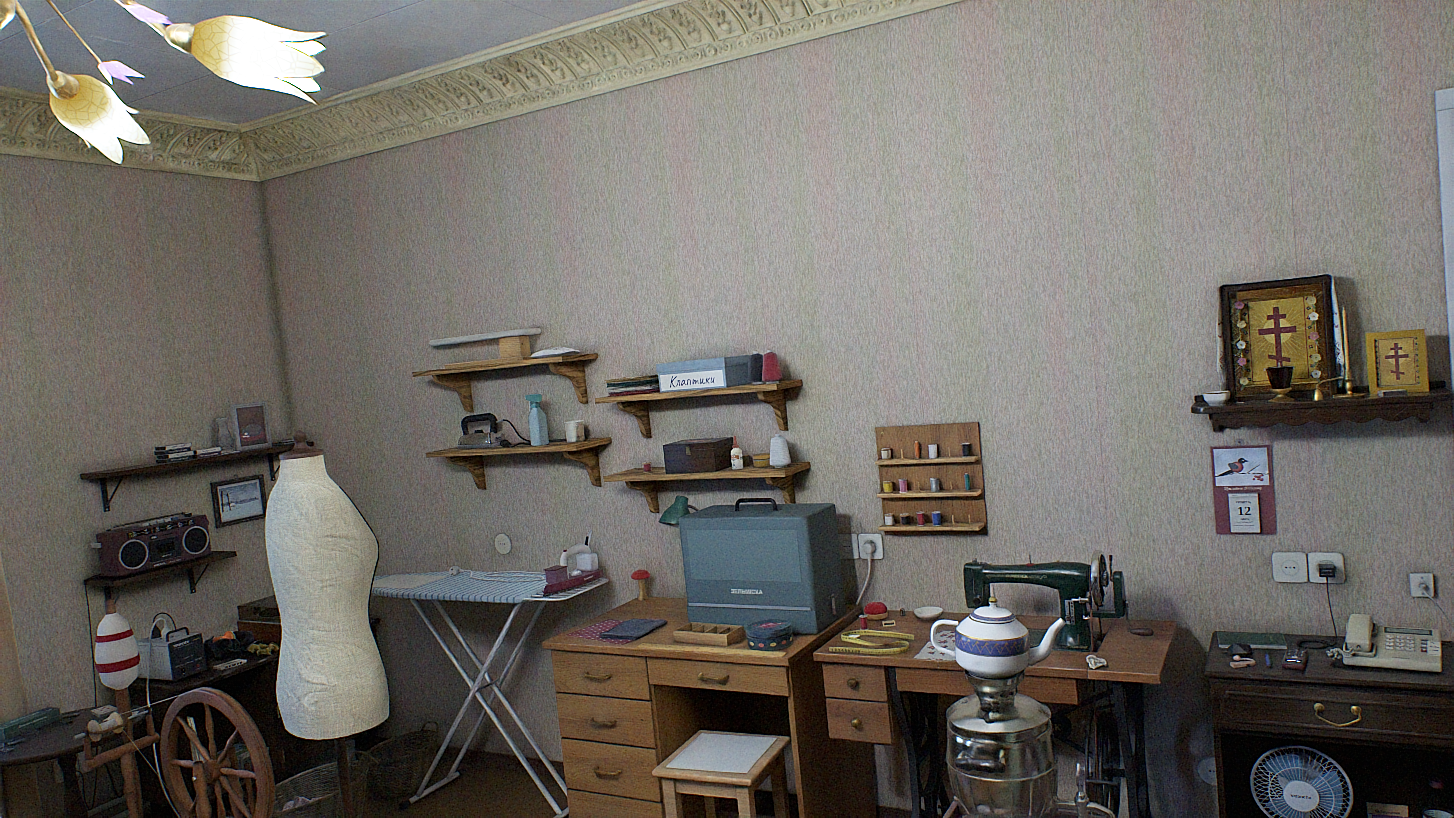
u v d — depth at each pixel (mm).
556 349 3705
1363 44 2579
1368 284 2626
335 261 4429
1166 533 2920
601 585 3914
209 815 2855
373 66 3607
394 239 4249
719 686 3005
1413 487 2624
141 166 4117
